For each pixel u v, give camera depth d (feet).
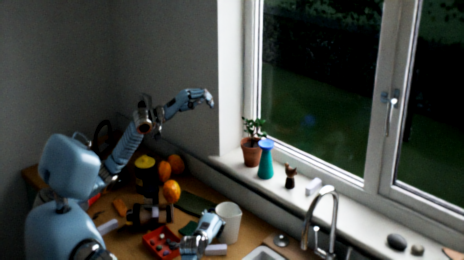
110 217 6.895
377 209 6.099
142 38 8.022
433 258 5.348
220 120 7.119
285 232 6.533
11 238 8.299
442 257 5.361
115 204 7.084
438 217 5.570
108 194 7.399
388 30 5.350
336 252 5.768
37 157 8.273
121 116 9.049
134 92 8.672
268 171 6.729
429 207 5.621
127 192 7.444
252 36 6.912
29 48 7.683
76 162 4.385
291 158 6.972
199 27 6.877
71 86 8.409
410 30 5.225
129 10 8.085
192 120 7.598
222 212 6.505
